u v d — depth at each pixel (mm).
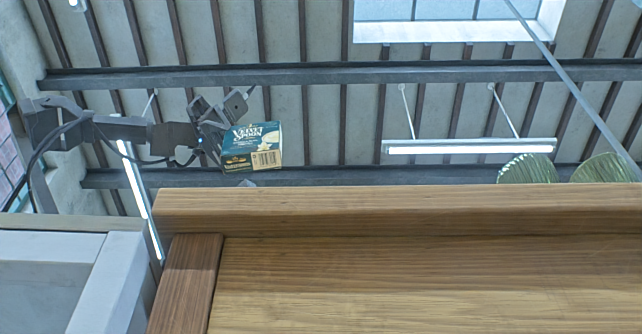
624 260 396
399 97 3312
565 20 2935
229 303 378
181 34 3042
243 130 754
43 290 441
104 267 358
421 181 3523
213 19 2930
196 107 810
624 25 2945
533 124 3429
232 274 399
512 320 358
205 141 840
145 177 3654
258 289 387
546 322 355
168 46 3103
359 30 3199
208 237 420
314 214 411
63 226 388
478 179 3501
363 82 3014
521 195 416
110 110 3424
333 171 3637
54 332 487
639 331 347
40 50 3098
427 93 3287
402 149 2718
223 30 3028
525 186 424
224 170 712
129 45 3102
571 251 405
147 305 405
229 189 434
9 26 2787
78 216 397
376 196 421
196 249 410
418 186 429
